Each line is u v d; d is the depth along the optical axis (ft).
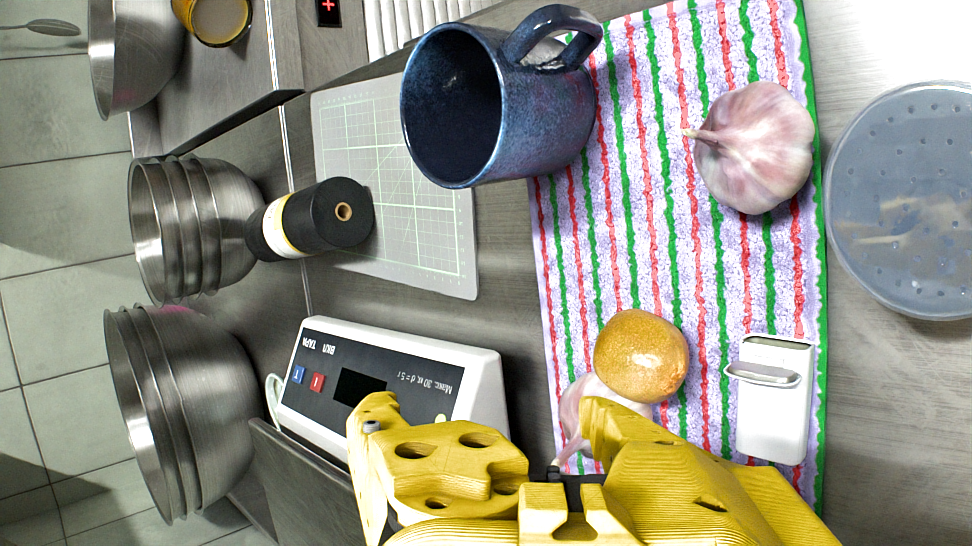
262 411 2.852
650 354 0.956
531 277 1.334
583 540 0.205
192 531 2.908
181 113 3.105
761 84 0.781
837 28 0.765
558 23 0.850
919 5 0.671
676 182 1.007
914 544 0.791
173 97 3.190
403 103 1.080
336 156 1.852
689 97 0.957
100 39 3.105
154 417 2.290
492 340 1.474
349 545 1.475
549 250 1.260
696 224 0.994
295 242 1.750
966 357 0.709
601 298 1.181
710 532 0.210
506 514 0.244
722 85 0.908
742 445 0.935
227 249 2.155
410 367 1.497
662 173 1.024
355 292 1.938
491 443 0.295
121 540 2.812
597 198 1.141
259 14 2.140
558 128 0.995
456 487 0.252
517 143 0.943
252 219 1.986
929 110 0.553
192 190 2.045
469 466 0.260
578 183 1.169
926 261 0.586
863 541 0.858
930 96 0.549
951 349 0.725
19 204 3.037
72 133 3.230
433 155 1.096
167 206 1.992
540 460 1.427
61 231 3.218
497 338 1.459
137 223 2.368
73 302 3.281
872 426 0.830
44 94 3.092
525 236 1.324
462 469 0.257
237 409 2.596
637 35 1.003
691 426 1.074
